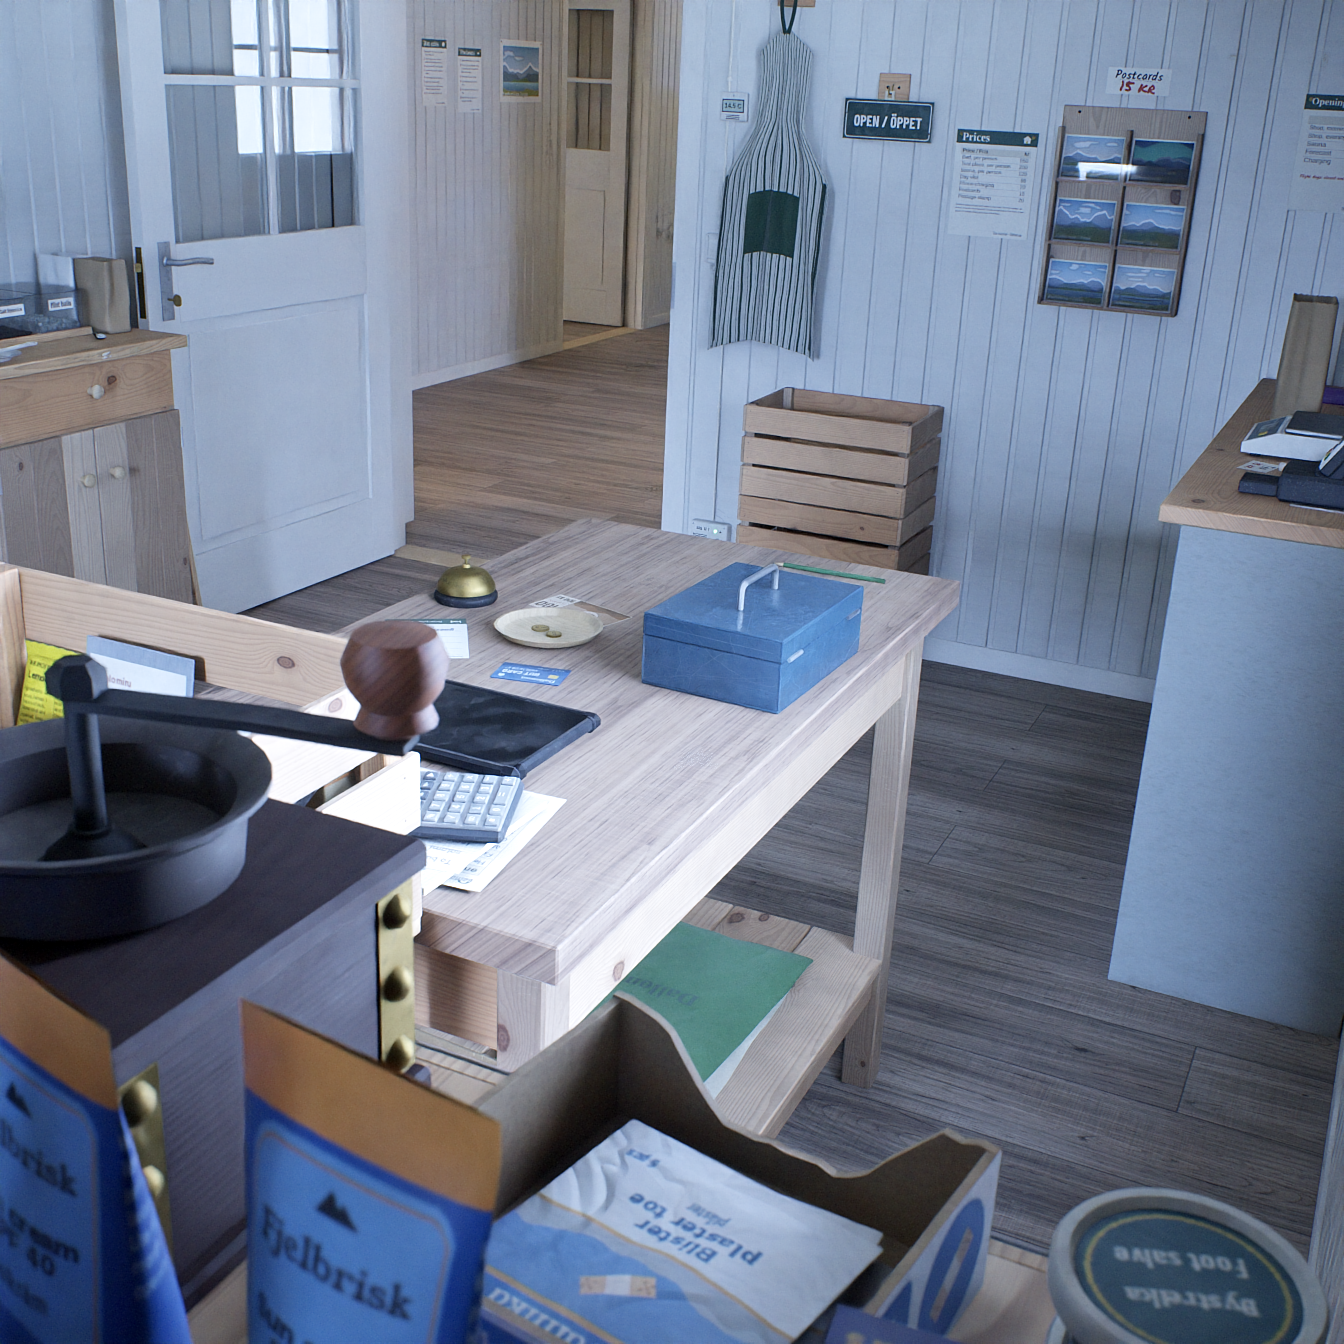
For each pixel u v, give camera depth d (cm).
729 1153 47.2
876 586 229.0
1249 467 290.2
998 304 412.8
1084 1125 250.8
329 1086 25.4
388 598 480.7
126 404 376.0
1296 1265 36.8
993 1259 44.6
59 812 46.7
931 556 441.1
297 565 478.6
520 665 192.3
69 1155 26.8
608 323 1004.6
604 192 979.7
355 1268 25.1
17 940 41.2
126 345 370.1
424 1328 24.7
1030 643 436.3
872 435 402.8
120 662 137.8
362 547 505.4
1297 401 320.1
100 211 407.8
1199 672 267.8
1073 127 390.2
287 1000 43.3
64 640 142.6
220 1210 42.4
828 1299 40.1
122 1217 26.9
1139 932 286.8
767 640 179.0
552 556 236.0
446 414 734.6
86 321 385.6
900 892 320.3
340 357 477.9
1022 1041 272.2
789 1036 227.7
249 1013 26.2
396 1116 24.7
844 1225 43.4
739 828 180.0
